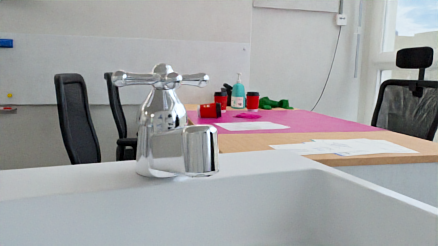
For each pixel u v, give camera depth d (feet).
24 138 7.782
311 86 9.543
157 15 8.097
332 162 3.356
